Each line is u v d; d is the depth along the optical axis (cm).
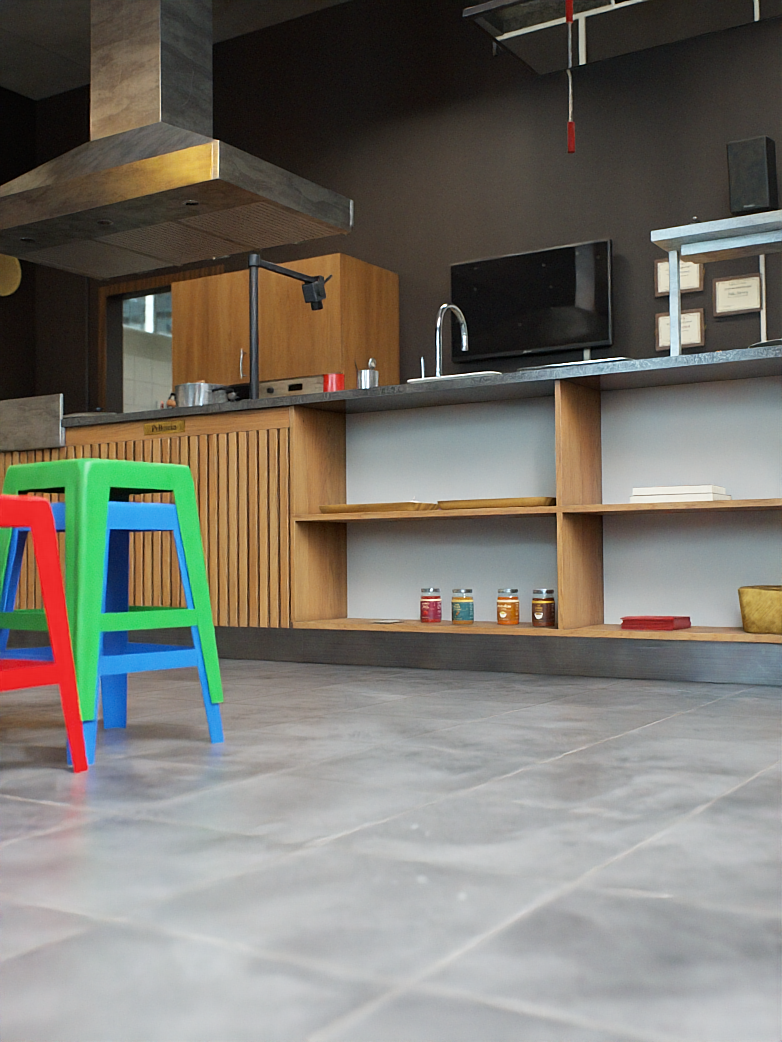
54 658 192.7
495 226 652.7
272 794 174.4
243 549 402.9
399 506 372.6
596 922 112.0
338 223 481.5
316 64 722.5
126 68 482.3
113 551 242.7
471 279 650.2
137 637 435.8
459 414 394.1
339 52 713.3
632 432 361.1
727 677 317.8
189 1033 86.7
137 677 350.7
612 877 127.6
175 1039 85.6
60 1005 92.4
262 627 404.2
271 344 659.5
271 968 100.3
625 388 360.8
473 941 106.8
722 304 581.4
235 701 289.1
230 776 189.2
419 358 677.1
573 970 99.1
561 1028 86.9
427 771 192.0
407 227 683.8
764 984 95.5
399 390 367.8
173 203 447.2
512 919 113.2
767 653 312.2
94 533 207.4
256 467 401.1
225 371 677.1
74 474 208.6
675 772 189.0
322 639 390.4
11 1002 93.1
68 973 99.5
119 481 212.9
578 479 350.3
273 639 401.5
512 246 646.7
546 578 375.4
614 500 363.7
